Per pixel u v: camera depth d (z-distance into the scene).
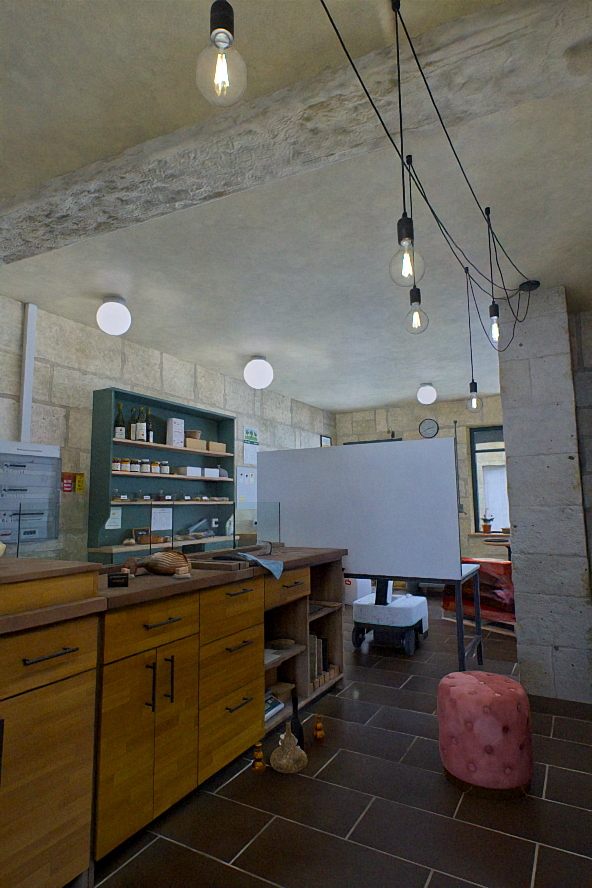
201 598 2.096
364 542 3.539
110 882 1.605
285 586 2.653
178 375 4.768
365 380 5.755
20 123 1.847
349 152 1.927
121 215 2.332
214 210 2.408
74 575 1.608
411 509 3.401
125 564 2.163
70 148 1.979
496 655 3.932
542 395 3.268
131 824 1.706
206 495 4.974
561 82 1.627
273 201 2.343
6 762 1.363
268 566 2.483
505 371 3.397
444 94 1.657
